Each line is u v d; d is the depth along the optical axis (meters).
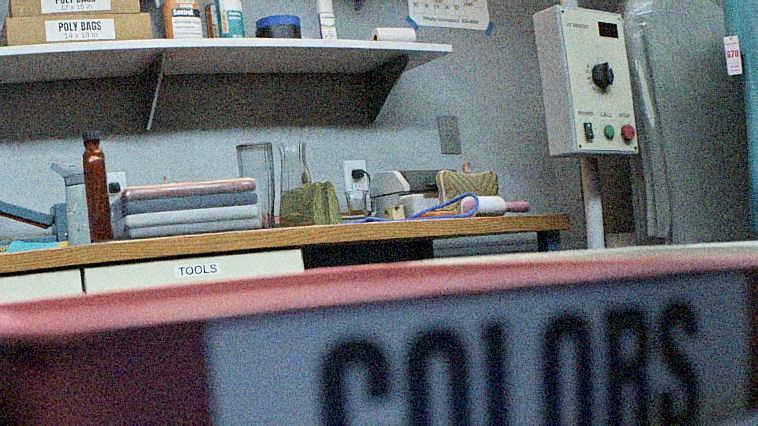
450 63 2.357
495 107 2.410
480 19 2.365
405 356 0.219
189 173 2.209
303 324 0.210
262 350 0.209
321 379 0.213
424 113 2.353
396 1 2.293
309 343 0.211
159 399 0.205
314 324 0.211
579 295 0.231
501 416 0.228
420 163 2.367
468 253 2.414
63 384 0.208
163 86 2.164
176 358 0.205
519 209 1.837
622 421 0.241
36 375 0.213
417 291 0.213
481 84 2.390
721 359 0.250
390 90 2.155
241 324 0.207
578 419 0.236
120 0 1.854
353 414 0.217
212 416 0.209
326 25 2.006
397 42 1.997
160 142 2.180
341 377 0.215
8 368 0.249
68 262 1.502
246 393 0.209
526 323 0.227
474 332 0.223
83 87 2.115
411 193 2.050
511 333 0.226
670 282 0.240
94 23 1.842
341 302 0.208
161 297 0.556
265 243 1.585
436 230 1.670
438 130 2.370
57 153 2.121
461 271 0.490
